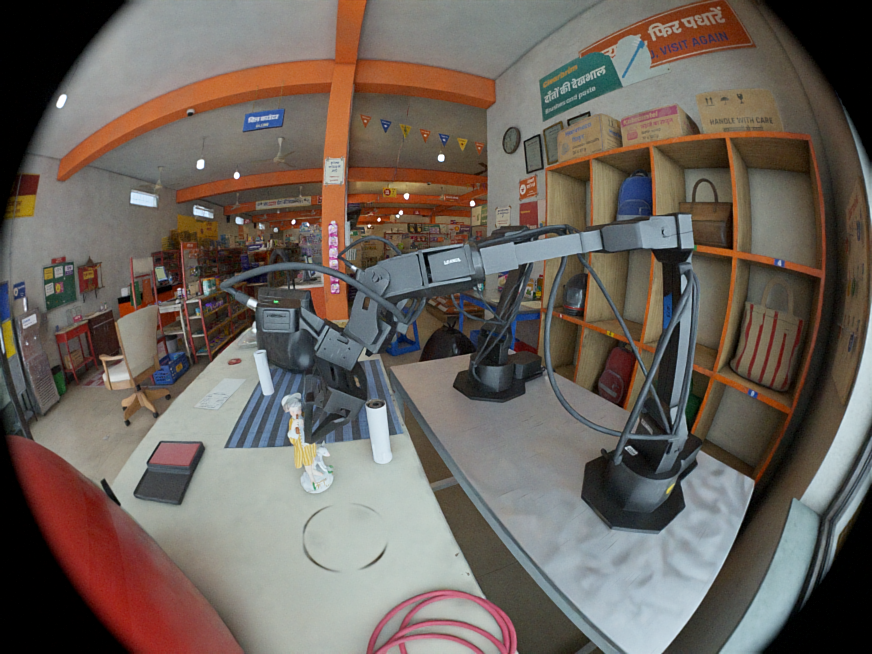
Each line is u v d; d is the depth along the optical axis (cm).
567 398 69.9
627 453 35.9
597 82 125.3
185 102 133.4
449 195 687.4
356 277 52.2
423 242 1131.4
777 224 52.2
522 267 74.1
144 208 313.9
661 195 89.8
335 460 37.9
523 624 57.2
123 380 117.8
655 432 32.4
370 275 27.6
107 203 191.0
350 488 32.7
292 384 60.2
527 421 60.8
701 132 75.9
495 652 12.0
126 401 133.2
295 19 106.5
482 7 120.0
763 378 54.1
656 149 83.4
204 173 400.1
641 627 12.6
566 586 22.3
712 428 91.7
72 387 115.6
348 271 554.1
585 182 164.4
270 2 74.5
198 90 135.1
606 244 24.7
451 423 60.8
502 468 46.3
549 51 153.3
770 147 34.4
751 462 64.6
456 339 187.5
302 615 13.9
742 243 60.9
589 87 133.5
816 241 31.7
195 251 244.3
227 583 14.0
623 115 118.8
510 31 149.0
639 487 30.4
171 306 225.0
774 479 45.3
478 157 548.0
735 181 51.6
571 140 131.7
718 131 51.6
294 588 16.7
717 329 92.4
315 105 274.5
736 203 54.1
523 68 191.4
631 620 14.3
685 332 26.8
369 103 294.8
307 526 25.3
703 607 22.6
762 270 65.0
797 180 33.7
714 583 31.0
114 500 6.9
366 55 185.7
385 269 28.0
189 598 5.8
